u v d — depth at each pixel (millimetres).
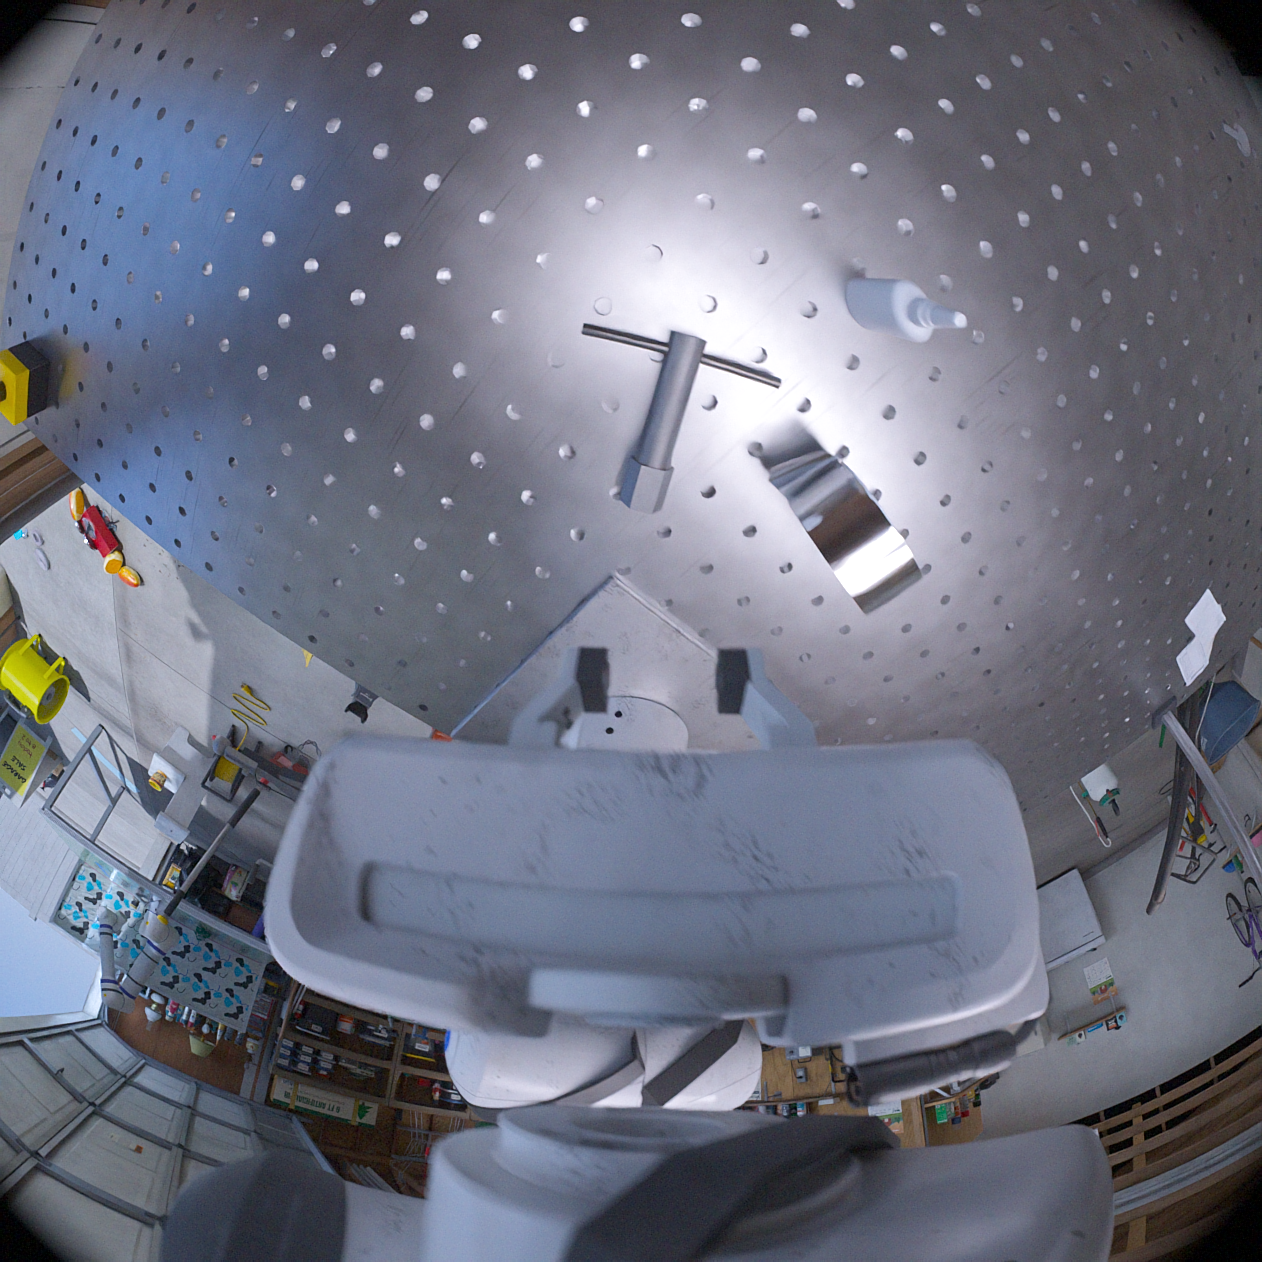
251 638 1531
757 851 101
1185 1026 1463
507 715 528
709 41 158
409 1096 3556
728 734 538
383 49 149
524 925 93
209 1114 1595
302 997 3296
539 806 112
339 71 154
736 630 456
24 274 163
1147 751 1965
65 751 2580
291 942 78
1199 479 293
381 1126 3106
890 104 171
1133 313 218
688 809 110
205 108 140
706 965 83
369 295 272
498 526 394
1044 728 555
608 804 112
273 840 2777
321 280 260
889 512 371
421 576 427
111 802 2515
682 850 103
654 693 498
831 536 294
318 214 227
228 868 3363
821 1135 51
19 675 1405
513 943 90
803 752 119
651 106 194
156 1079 1629
